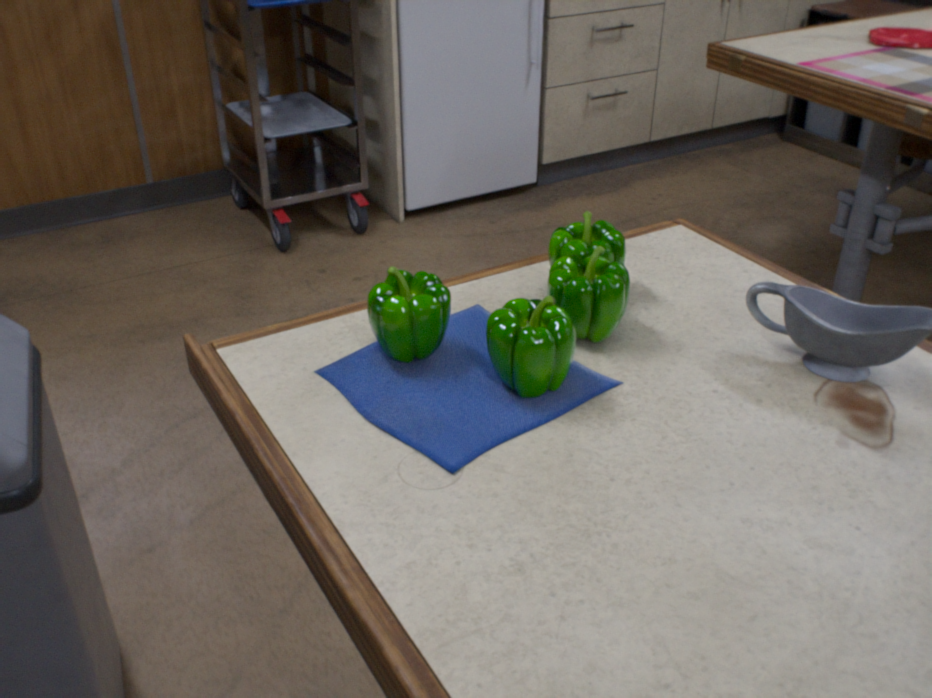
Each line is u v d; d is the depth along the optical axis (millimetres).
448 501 832
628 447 900
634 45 3388
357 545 784
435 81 3030
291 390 986
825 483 854
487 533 796
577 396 973
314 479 859
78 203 3189
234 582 1764
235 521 1911
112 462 2079
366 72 3125
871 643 694
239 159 3258
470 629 705
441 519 812
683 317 1122
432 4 2900
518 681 664
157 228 3188
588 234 1135
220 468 2060
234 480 2025
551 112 3335
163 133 3228
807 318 987
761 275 1219
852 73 2081
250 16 3059
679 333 1089
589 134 3472
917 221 2366
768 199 3412
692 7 3445
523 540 789
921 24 2521
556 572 757
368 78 3124
